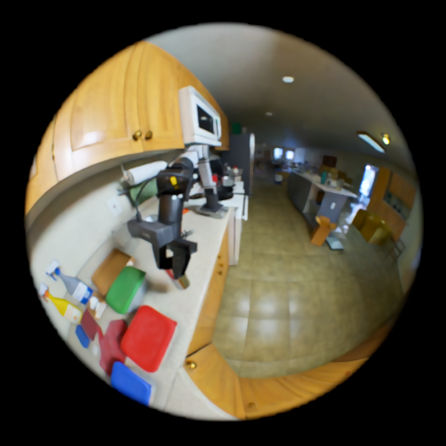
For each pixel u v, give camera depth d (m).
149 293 0.298
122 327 0.160
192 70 0.450
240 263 1.385
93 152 0.135
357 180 2.692
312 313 0.695
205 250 0.474
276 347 0.522
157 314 0.194
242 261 1.409
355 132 0.900
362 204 2.738
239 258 1.454
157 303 0.272
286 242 1.611
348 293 0.675
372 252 0.929
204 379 0.129
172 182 0.190
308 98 0.748
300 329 0.602
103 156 0.173
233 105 1.577
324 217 1.388
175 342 0.176
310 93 0.597
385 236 0.773
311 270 1.128
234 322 0.794
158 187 0.194
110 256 0.401
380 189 1.239
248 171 2.430
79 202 0.231
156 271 0.380
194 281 0.352
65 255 0.143
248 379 0.255
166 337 0.149
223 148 1.624
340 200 1.255
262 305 0.908
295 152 9.747
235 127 1.944
